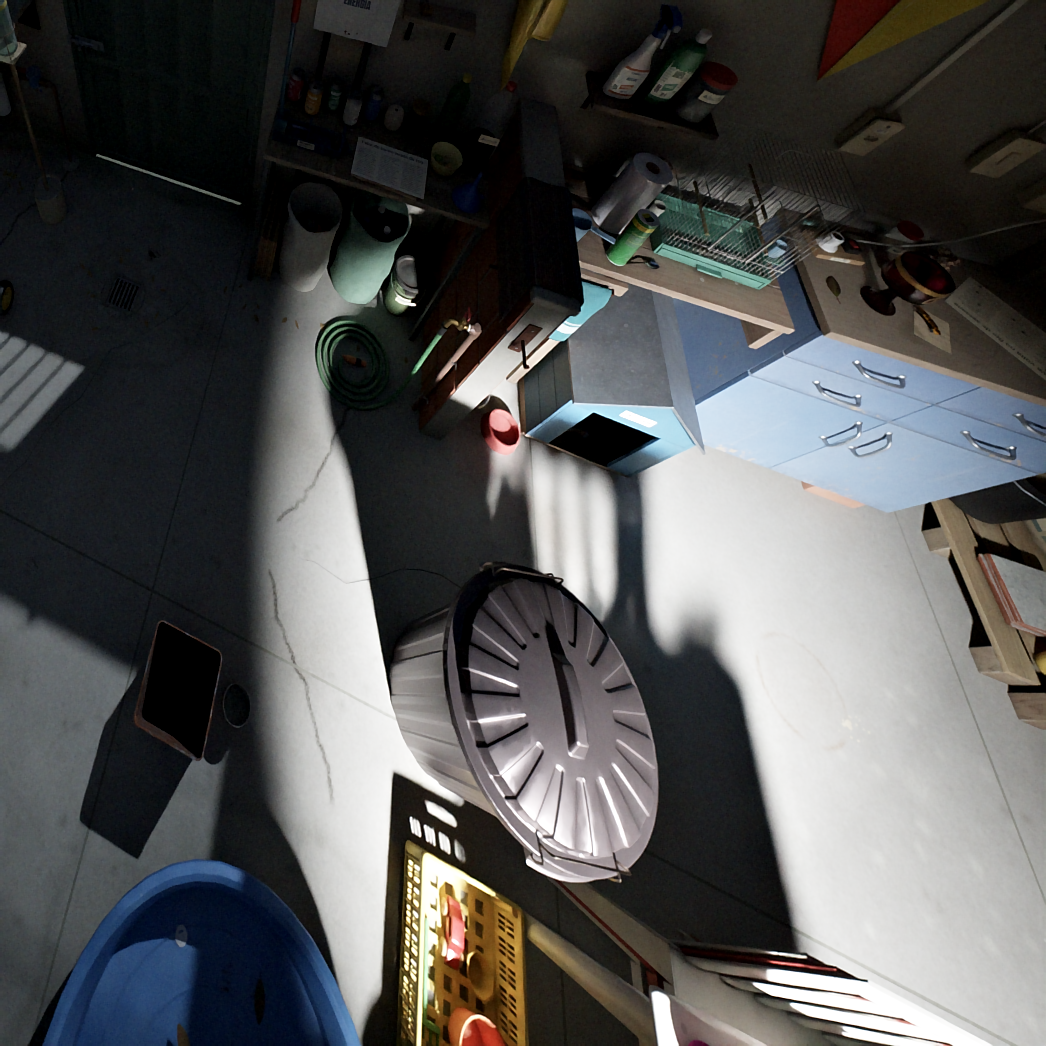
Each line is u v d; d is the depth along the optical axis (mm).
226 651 1913
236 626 1953
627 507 2165
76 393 2415
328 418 2355
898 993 1501
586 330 2072
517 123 1960
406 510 2159
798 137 1707
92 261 2788
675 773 1742
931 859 1639
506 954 1483
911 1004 864
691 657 1904
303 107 2224
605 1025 1471
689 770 1746
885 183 1702
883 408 1744
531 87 1924
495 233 1938
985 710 1827
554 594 1386
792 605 1988
